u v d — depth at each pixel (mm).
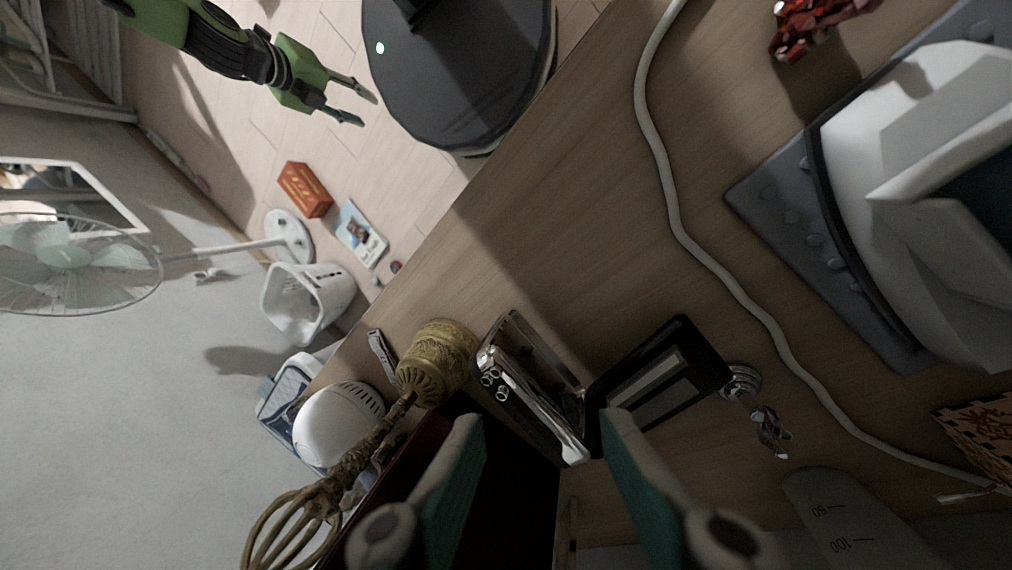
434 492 78
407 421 350
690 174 155
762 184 143
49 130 1162
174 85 1235
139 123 1407
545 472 281
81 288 774
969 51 90
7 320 836
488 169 188
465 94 659
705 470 237
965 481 176
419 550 75
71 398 839
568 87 156
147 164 1362
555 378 216
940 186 92
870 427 181
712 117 142
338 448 274
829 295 153
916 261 114
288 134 1155
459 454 95
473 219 207
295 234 1338
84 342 917
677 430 229
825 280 151
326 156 1141
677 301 186
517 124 171
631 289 192
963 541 184
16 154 1051
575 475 292
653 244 176
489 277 224
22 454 738
